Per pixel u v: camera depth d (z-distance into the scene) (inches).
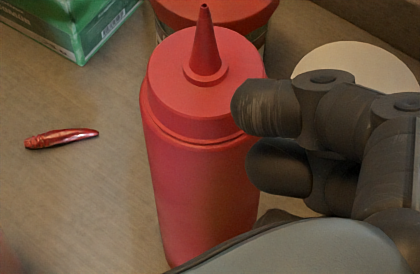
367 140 5.65
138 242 16.00
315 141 6.36
